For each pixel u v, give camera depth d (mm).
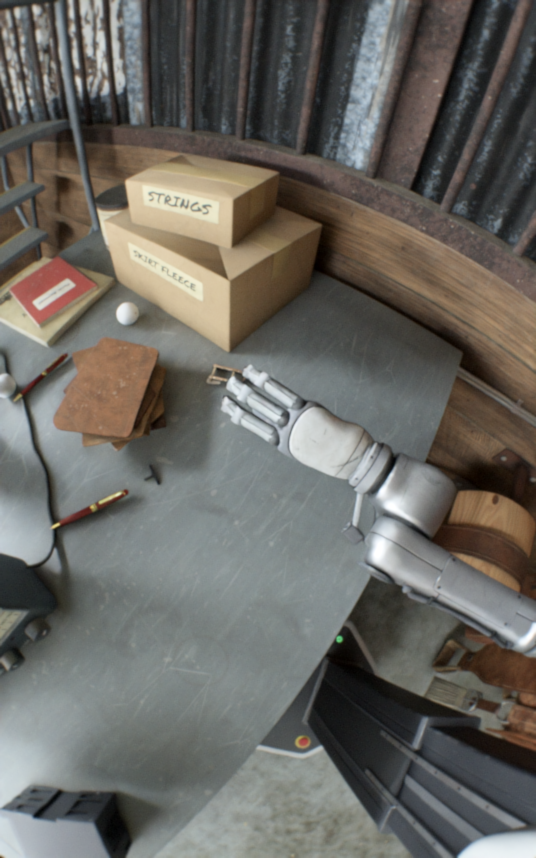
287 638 379
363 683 615
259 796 785
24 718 262
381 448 378
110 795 221
